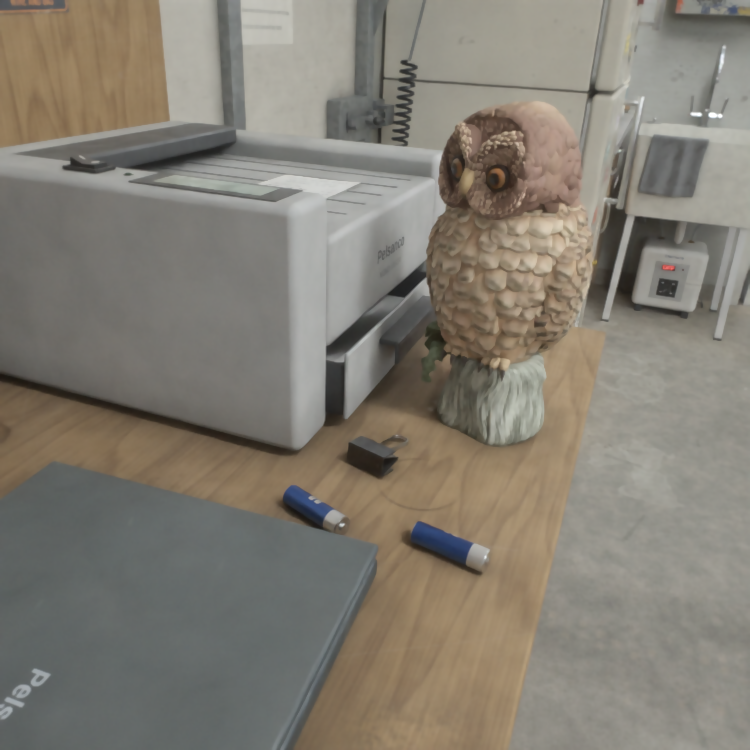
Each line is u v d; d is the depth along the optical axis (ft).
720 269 11.068
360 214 1.778
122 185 1.533
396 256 2.039
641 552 5.974
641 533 6.203
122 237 1.582
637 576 5.705
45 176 1.601
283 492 1.557
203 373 1.662
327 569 1.222
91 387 1.832
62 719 0.942
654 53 10.661
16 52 2.074
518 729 4.407
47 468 1.461
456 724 1.053
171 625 1.096
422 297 2.192
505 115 1.480
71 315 1.748
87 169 1.599
